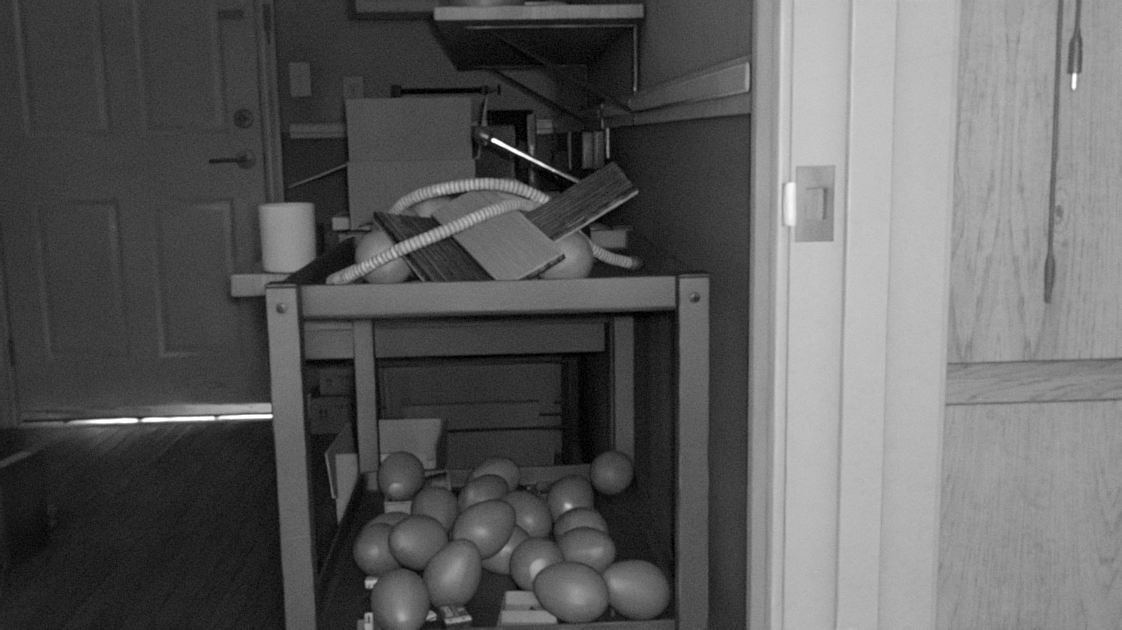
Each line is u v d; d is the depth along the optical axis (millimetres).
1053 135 912
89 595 2466
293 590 1001
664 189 1463
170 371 3970
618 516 1432
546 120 3892
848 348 848
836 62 823
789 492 875
